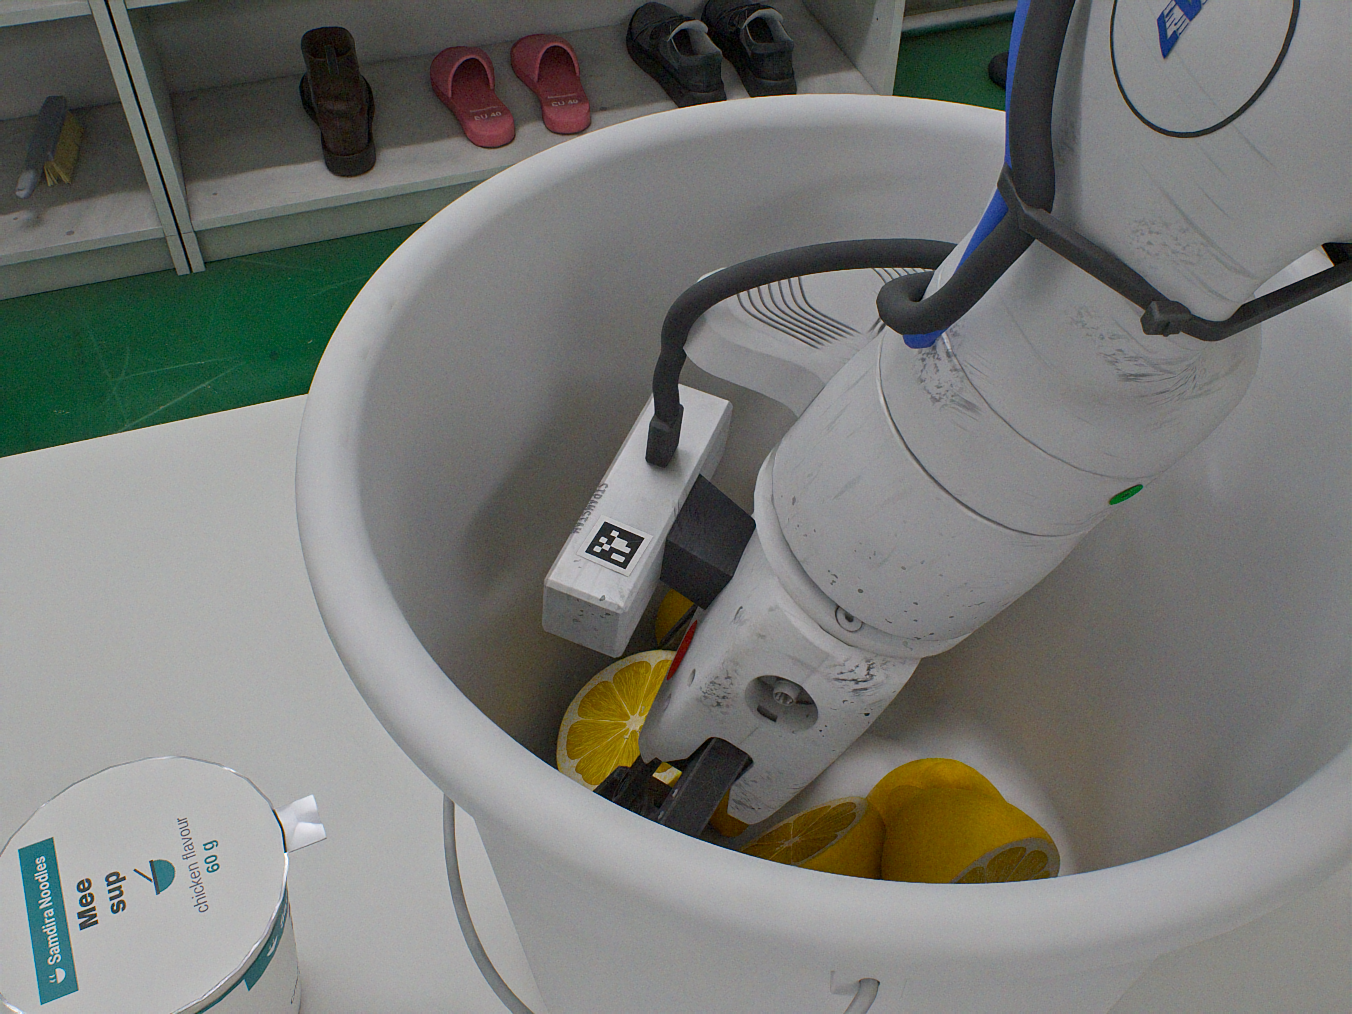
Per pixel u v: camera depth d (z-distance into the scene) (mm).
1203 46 213
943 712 605
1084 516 310
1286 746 372
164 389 1842
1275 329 400
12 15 1684
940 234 465
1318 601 381
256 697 617
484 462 442
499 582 473
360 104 1974
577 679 557
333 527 316
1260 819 269
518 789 270
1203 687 450
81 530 684
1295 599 395
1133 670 496
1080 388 273
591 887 267
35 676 624
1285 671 393
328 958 534
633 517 393
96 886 442
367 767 593
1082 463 290
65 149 2037
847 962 256
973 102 2360
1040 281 268
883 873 491
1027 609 542
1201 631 452
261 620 647
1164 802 472
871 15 2165
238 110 2153
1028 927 252
